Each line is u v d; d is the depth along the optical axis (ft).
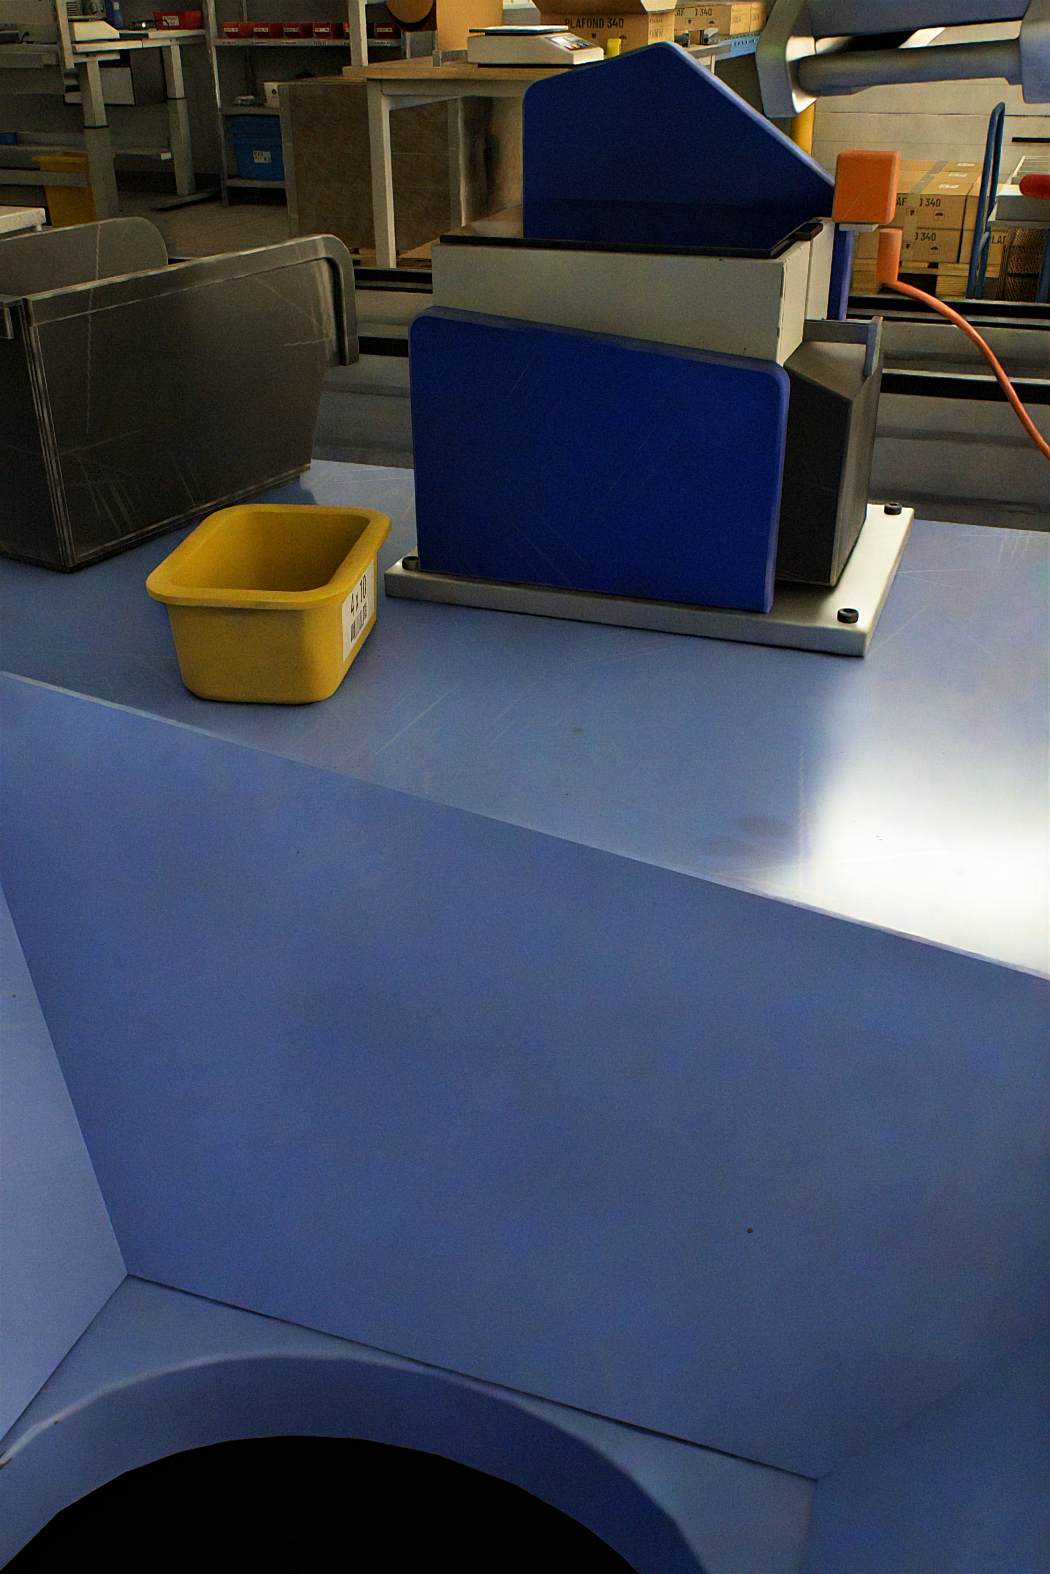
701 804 1.647
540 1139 0.980
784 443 1.936
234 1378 1.001
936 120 23.457
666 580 2.053
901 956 0.926
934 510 3.192
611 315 1.965
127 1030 1.055
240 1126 1.032
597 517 2.044
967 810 1.629
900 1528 0.828
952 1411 0.876
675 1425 0.931
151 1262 1.047
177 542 2.432
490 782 1.696
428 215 19.611
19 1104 1.029
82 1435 0.971
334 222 20.104
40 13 20.332
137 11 27.858
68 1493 0.984
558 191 2.324
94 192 22.188
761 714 1.846
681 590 2.052
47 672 1.978
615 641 2.053
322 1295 1.009
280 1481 2.184
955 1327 0.897
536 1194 0.980
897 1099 0.925
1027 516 3.131
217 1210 1.036
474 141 19.520
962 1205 0.909
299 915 1.024
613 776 1.706
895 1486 0.857
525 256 1.967
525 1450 0.974
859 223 2.121
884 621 2.108
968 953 0.919
